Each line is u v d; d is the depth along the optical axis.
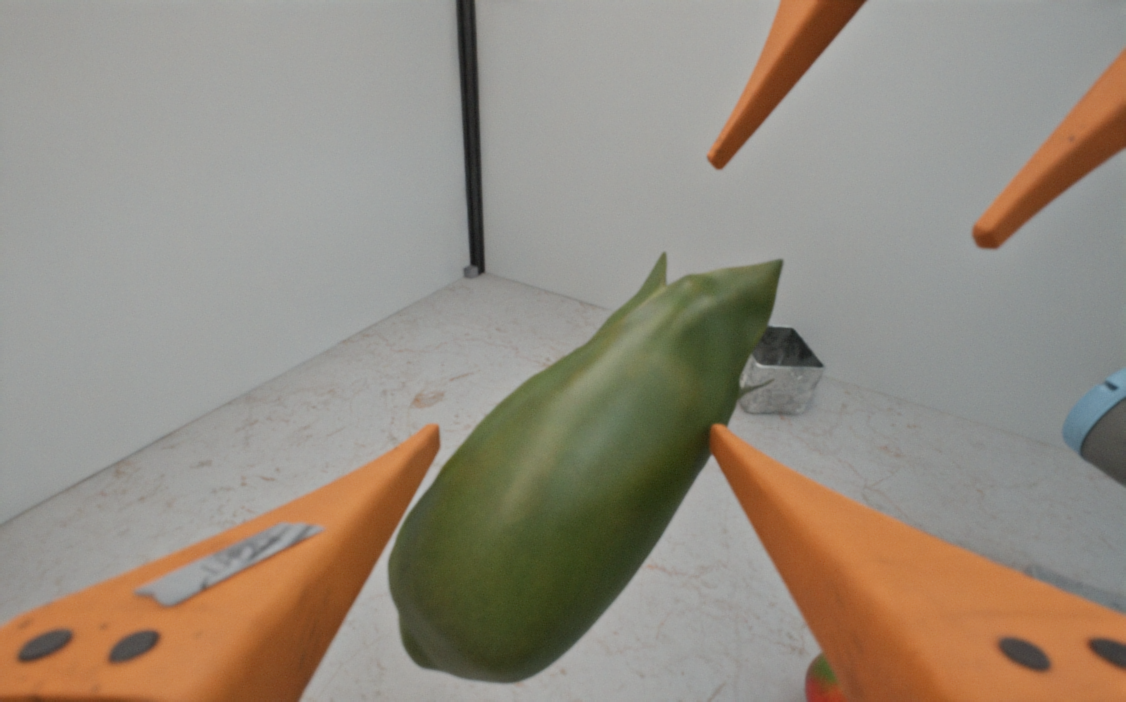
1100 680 0.052
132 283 0.464
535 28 0.676
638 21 0.611
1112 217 0.488
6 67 0.358
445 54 0.706
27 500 0.445
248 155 0.518
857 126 0.553
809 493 0.095
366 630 0.378
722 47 0.581
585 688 0.354
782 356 0.679
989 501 0.522
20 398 0.420
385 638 0.374
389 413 0.584
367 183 0.658
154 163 0.451
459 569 0.114
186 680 0.053
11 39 0.356
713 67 0.595
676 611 0.404
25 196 0.386
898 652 0.060
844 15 0.178
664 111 0.644
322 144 0.586
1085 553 0.474
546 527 0.116
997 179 0.516
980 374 0.605
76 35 0.383
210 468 0.500
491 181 0.824
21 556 0.412
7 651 0.055
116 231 0.442
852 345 0.662
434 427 0.139
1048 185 0.103
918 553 0.074
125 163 0.433
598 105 0.682
